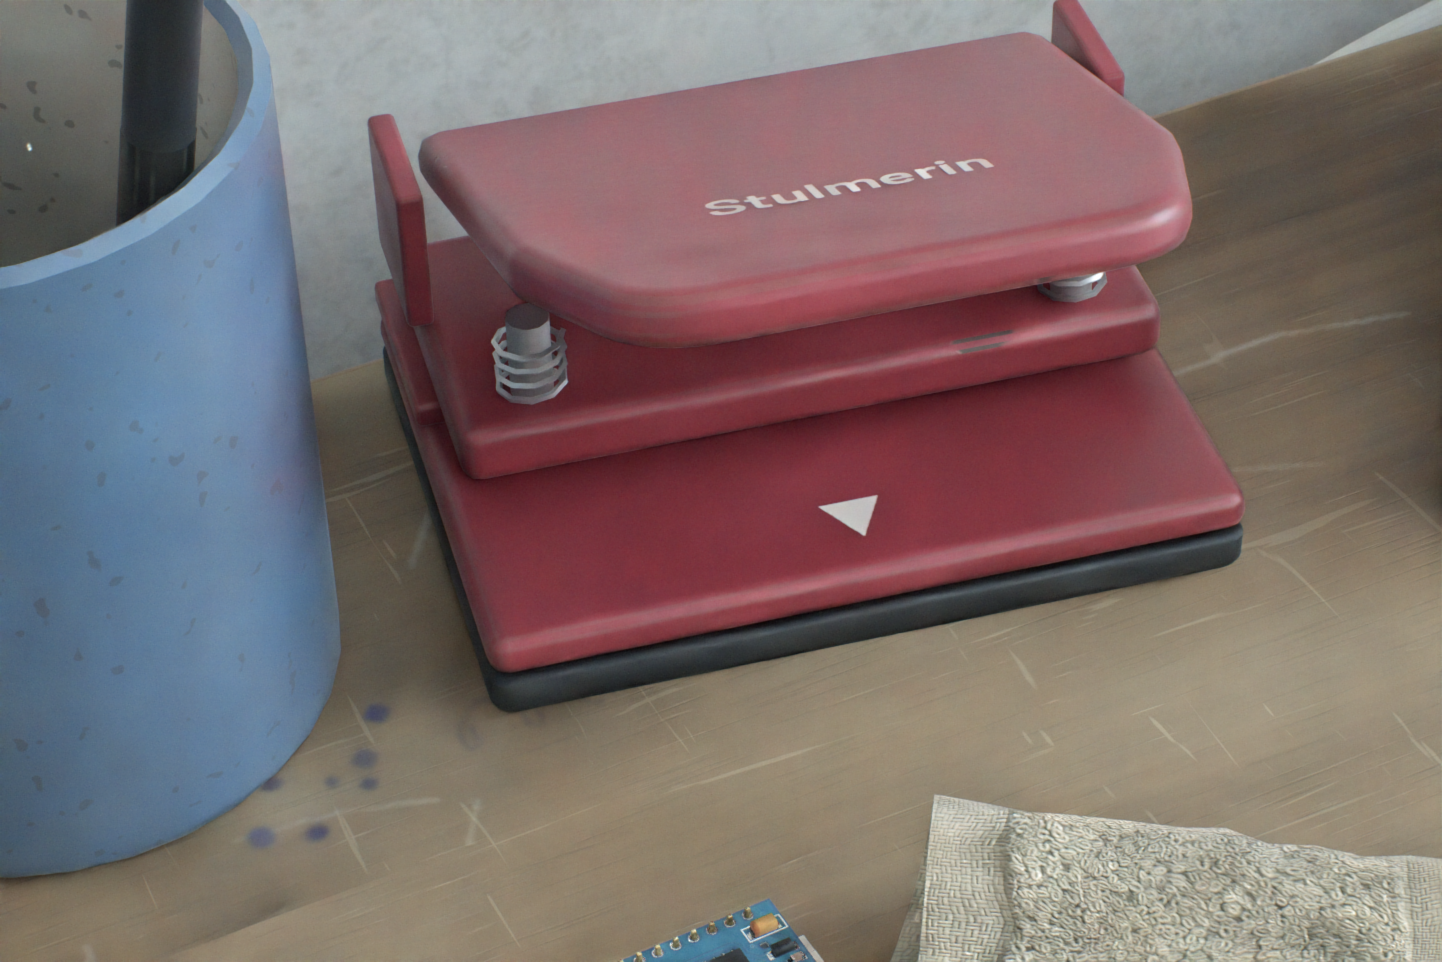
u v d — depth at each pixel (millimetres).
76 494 429
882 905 465
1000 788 481
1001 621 506
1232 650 501
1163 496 505
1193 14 620
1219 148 592
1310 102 601
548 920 464
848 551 497
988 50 526
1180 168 465
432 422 519
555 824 477
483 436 498
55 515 429
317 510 475
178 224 417
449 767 486
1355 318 557
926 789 481
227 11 448
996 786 481
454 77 556
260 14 532
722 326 437
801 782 482
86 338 416
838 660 500
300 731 482
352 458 535
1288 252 570
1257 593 509
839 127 497
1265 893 440
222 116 460
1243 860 445
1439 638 502
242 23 445
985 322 514
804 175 477
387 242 520
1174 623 505
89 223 491
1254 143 593
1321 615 506
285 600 467
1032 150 476
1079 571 505
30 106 479
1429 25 621
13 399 417
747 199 469
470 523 503
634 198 475
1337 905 437
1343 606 507
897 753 486
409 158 561
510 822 478
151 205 418
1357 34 642
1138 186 456
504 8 552
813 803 479
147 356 423
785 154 487
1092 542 502
